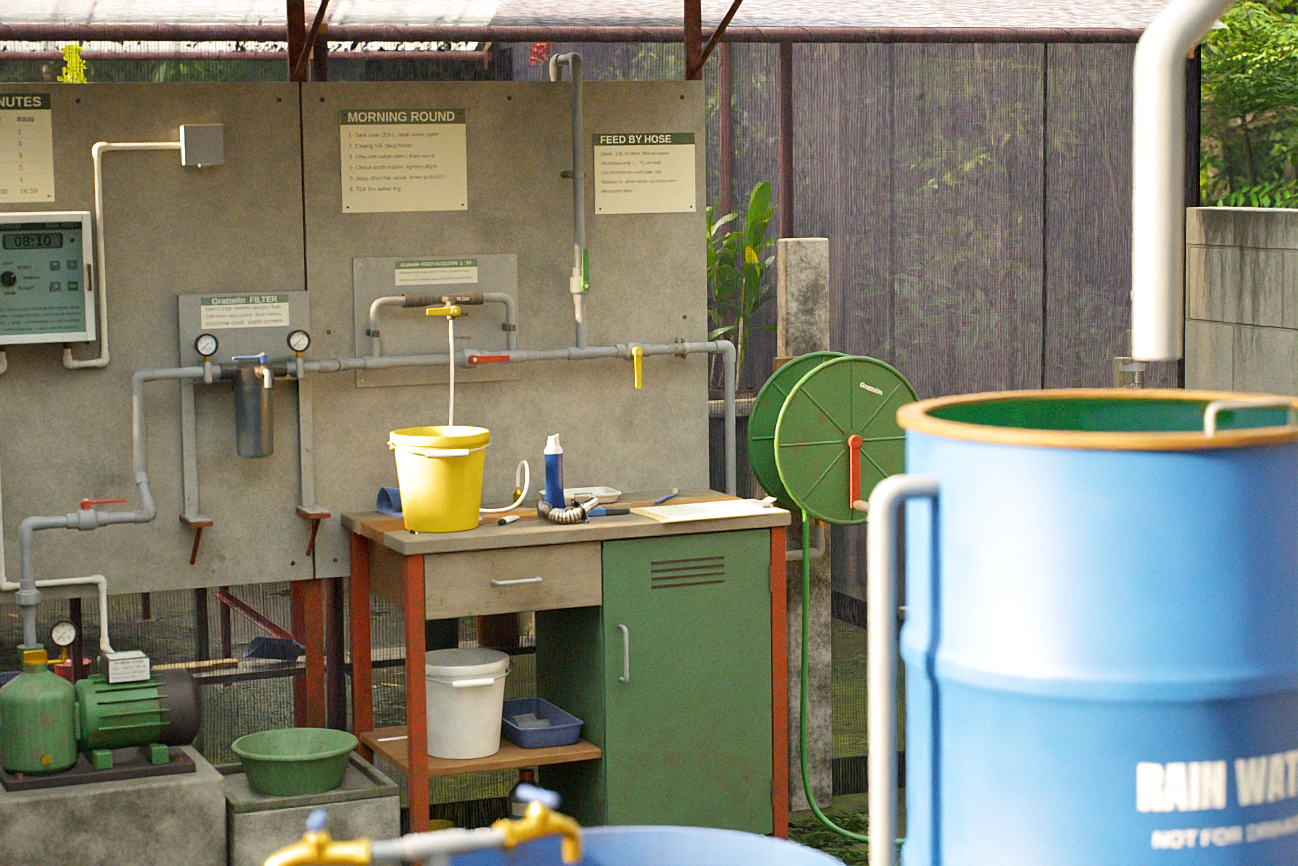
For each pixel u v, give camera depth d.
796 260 6.349
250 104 5.773
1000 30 6.607
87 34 5.721
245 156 5.780
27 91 5.582
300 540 5.919
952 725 3.289
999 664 3.210
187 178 5.735
